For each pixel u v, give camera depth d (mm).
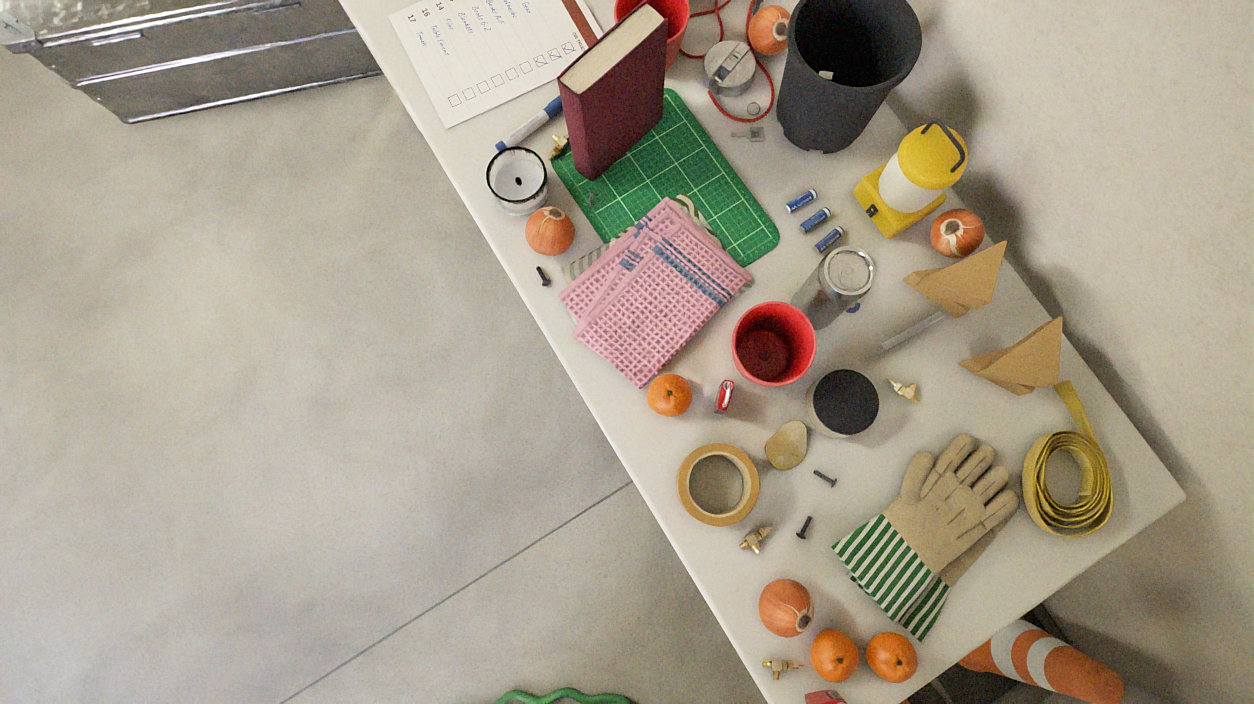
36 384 1678
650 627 1566
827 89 833
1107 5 687
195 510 1617
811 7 881
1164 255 786
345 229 1764
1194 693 1219
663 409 889
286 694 1535
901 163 852
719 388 913
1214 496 919
